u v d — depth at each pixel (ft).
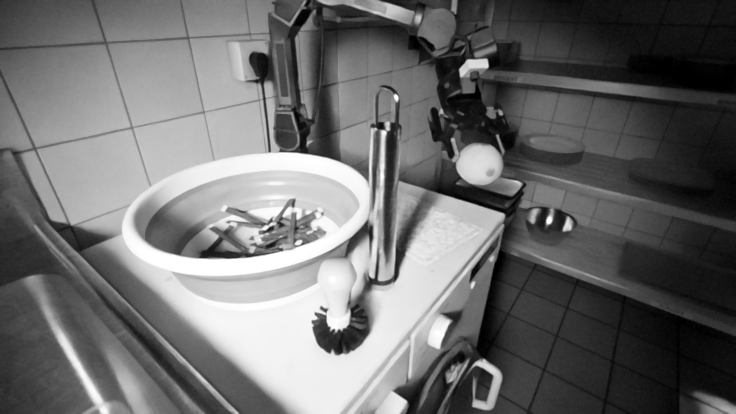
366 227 2.289
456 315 2.225
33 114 1.925
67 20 1.923
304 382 1.356
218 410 1.094
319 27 3.310
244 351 1.476
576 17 5.338
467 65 1.968
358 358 1.449
